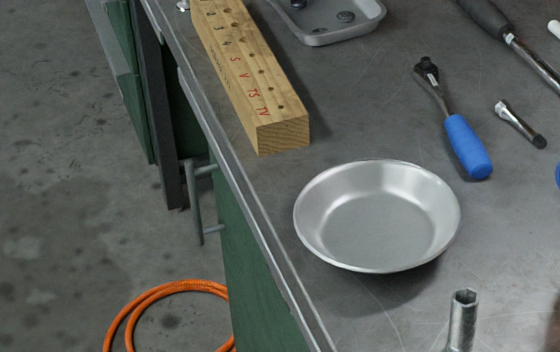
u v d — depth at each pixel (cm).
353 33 122.4
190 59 121.6
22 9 311.6
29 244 230.0
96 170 249.1
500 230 96.6
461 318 81.8
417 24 125.0
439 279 92.2
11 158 254.4
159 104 214.9
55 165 251.4
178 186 230.2
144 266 223.0
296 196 101.8
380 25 125.2
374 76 116.9
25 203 240.8
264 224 100.8
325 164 105.4
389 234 94.9
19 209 239.3
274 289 122.7
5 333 209.3
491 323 87.8
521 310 88.7
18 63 288.0
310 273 93.6
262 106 106.8
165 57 213.3
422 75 114.0
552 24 121.3
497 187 101.3
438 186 96.4
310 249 90.3
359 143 107.7
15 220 236.3
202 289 215.4
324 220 96.7
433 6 128.1
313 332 92.2
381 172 99.1
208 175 231.9
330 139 108.5
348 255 93.0
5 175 249.5
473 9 123.0
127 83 228.8
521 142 106.5
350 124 110.3
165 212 236.1
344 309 90.0
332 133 109.3
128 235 230.8
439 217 95.2
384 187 99.1
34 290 218.8
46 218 236.4
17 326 210.7
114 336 207.6
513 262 93.3
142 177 246.2
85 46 292.6
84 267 223.4
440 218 95.0
